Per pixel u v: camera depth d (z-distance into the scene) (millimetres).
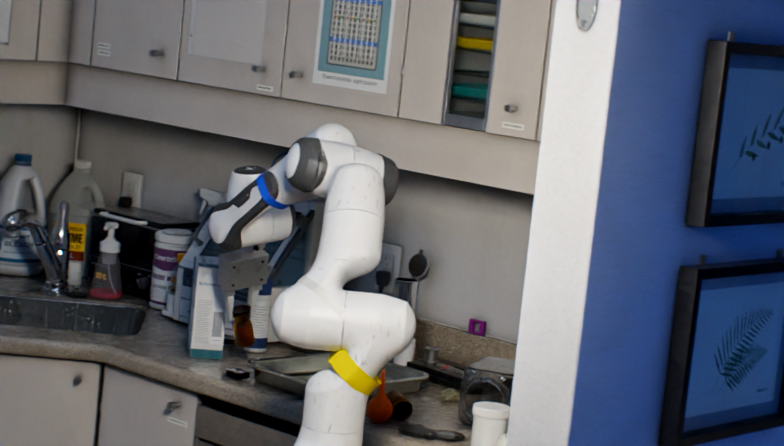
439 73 3961
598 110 2999
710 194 3189
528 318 3099
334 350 3386
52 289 4793
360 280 4574
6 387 4240
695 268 3207
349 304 3361
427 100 3984
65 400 4251
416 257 4408
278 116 4299
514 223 4265
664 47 3081
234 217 3822
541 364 3084
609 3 2980
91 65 4690
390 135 4080
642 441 3221
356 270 3417
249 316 4127
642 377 3189
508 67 3843
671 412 3239
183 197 4976
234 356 4251
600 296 3057
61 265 4790
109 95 4678
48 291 4794
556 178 3055
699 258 3265
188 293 4533
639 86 3045
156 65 4533
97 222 4936
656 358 3213
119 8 4616
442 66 3956
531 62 3804
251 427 3929
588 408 3083
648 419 3224
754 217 3310
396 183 3581
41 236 4714
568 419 3051
